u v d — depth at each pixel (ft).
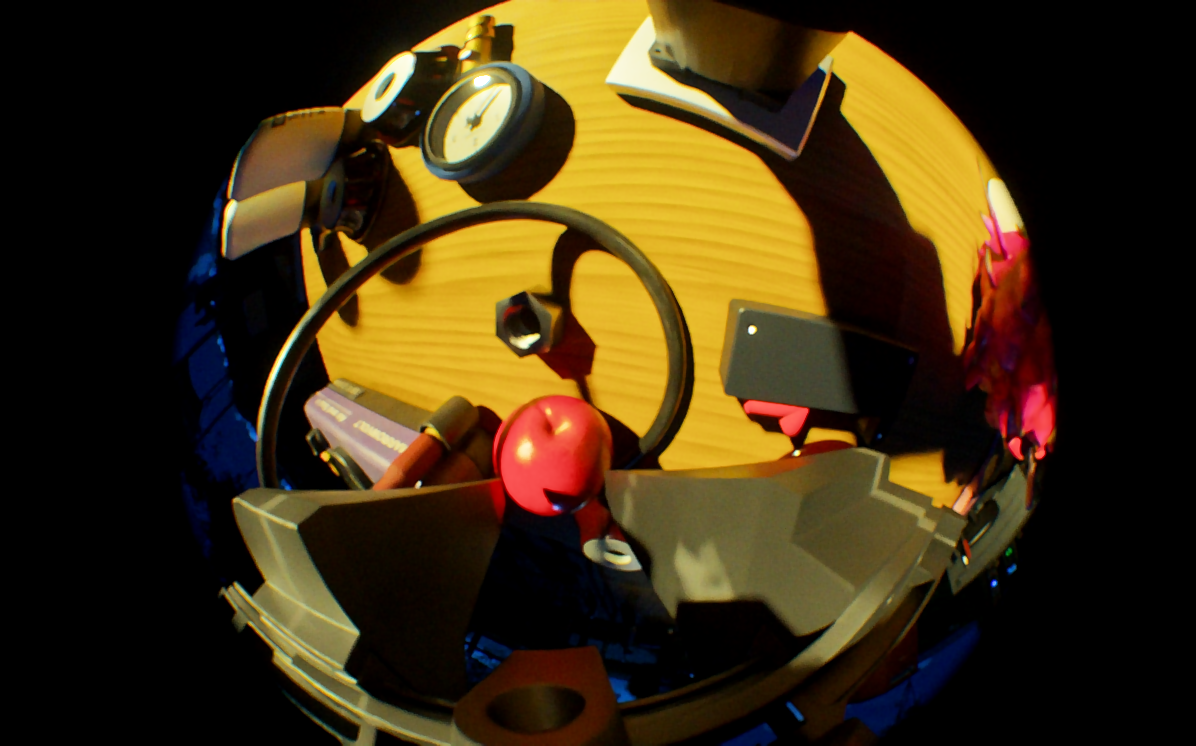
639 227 0.332
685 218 0.312
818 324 0.271
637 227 0.333
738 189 0.271
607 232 0.318
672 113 0.229
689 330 0.394
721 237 0.313
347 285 0.189
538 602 6.866
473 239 0.384
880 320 0.291
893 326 0.285
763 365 0.316
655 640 8.925
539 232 0.362
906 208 0.176
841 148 0.178
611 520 0.590
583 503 0.392
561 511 0.377
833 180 0.215
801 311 0.315
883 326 0.293
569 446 0.368
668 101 0.207
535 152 0.292
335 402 0.561
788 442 0.449
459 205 0.353
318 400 0.549
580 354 0.457
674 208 0.308
